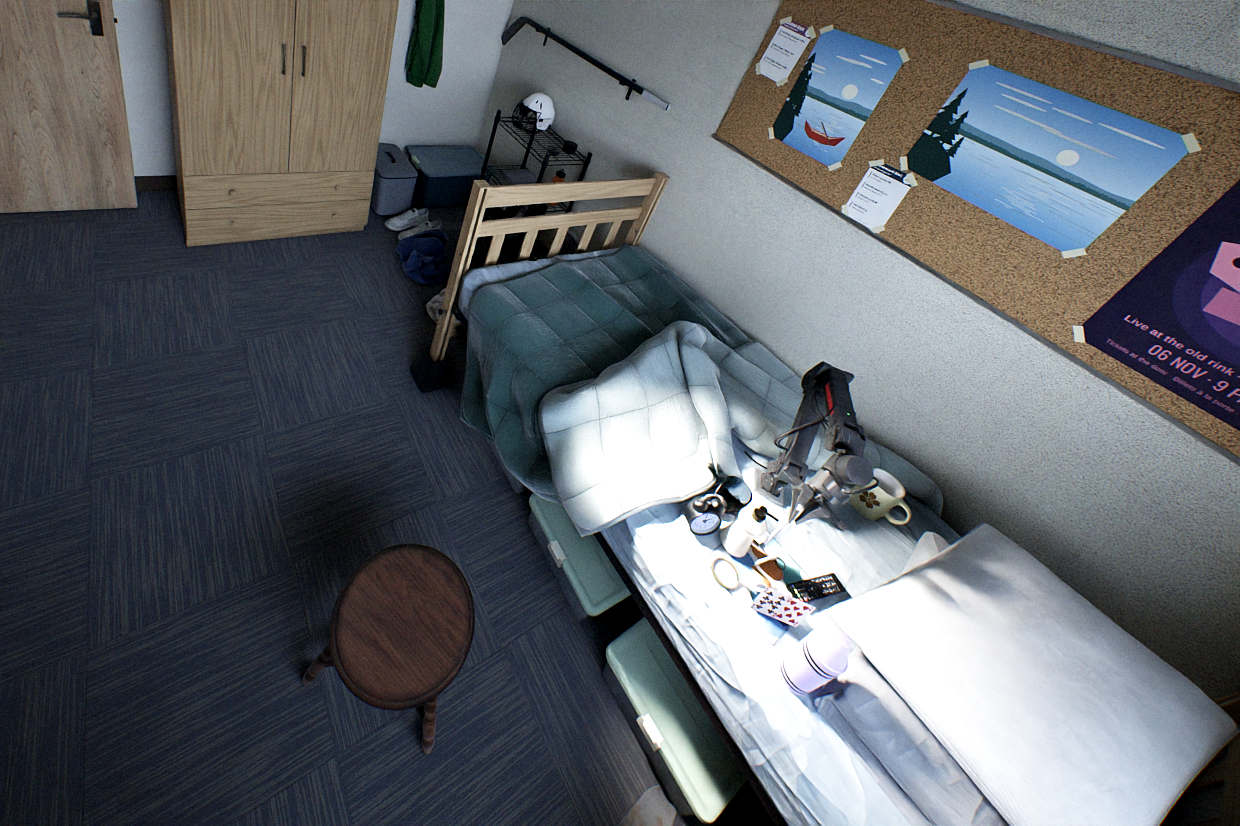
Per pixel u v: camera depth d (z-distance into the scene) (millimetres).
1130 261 1344
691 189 2433
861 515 1595
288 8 2249
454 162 3625
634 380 1641
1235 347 1223
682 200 2480
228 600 1544
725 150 2273
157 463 1800
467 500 1987
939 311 1694
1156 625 1369
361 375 2324
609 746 1505
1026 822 890
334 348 2406
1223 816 1053
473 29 3414
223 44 2202
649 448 1549
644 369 1691
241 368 2191
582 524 1450
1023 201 1499
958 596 1175
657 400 1621
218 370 2154
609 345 1906
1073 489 1475
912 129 1702
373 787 1315
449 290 2140
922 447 1766
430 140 3741
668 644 1336
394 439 2113
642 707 1478
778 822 1118
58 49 2274
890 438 1844
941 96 1633
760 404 1799
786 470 1283
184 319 2315
